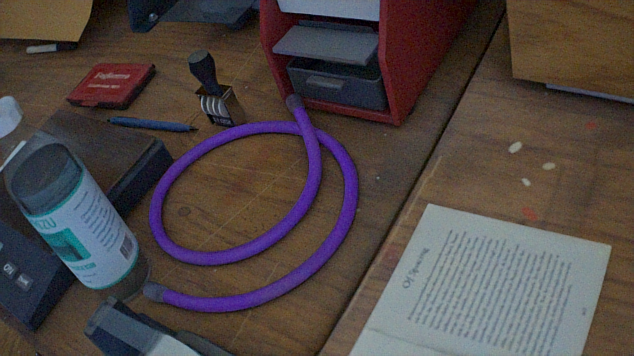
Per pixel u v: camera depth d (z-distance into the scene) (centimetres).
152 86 73.6
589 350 32.6
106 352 42.9
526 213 41.0
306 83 56.7
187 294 49.6
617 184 40.1
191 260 50.8
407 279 40.1
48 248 52.1
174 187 59.3
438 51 58.9
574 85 44.9
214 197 56.7
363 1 50.7
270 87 66.3
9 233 56.6
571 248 37.8
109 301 44.3
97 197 45.4
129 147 59.0
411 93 55.6
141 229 56.5
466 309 37.3
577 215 39.5
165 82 73.4
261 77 68.1
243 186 56.7
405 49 52.7
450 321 37.0
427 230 42.4
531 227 40.1
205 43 77.2
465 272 39.2
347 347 37.9
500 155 45.3
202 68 57.0
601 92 43.9
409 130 55.8
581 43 41.6
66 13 84.0
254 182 56.6
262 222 52.9
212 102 60.9
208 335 46.2
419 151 53.6
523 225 40.4
